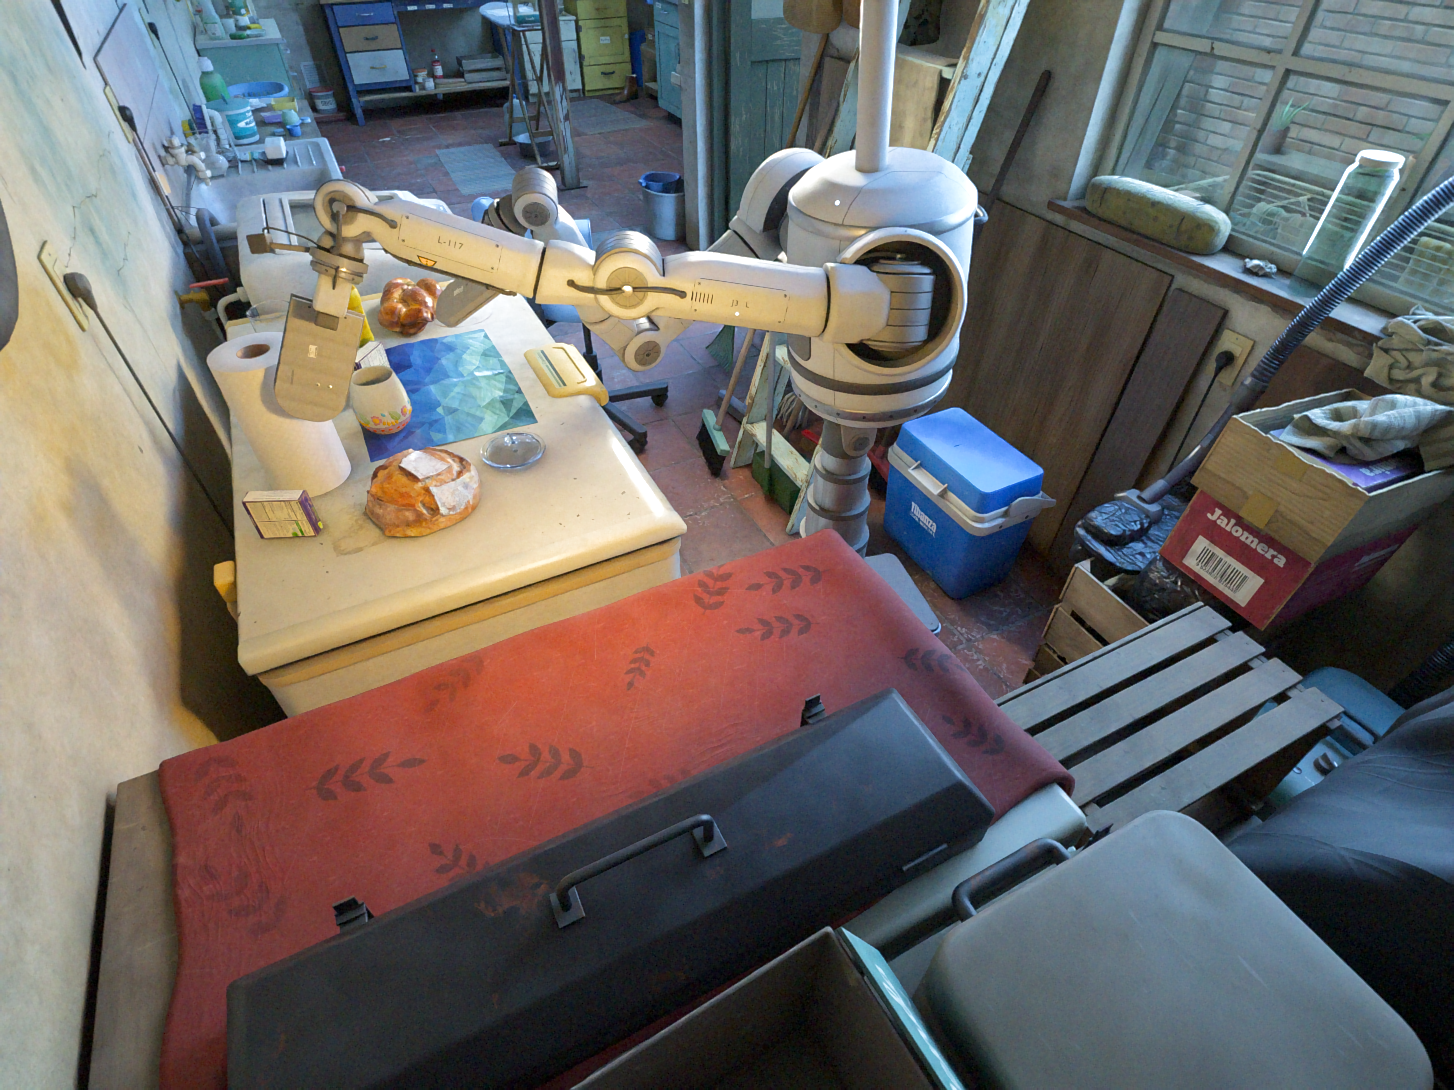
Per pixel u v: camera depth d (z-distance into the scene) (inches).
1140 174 190.59
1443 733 30.58
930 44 90.92
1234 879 23.45
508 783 31.67
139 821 30.57
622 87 283.22
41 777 27.81
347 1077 21.07
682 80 150.53
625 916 24.28
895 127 79.22
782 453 100.71
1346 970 21.54
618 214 187.70
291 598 41.89
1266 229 79.06
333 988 22.73
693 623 38.27
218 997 25.67
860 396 53.63
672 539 48.41
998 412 96.94
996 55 70.23
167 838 30.04
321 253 38.02
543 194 46.35
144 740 36.58
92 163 60.64
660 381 128.24
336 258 38.14
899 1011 18.90
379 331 65.23
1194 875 23.54
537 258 39.97
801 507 97.00
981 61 69.90
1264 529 53.07
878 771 28.14
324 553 44.57
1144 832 24.57
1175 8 179.99
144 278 64.31
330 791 31.39
